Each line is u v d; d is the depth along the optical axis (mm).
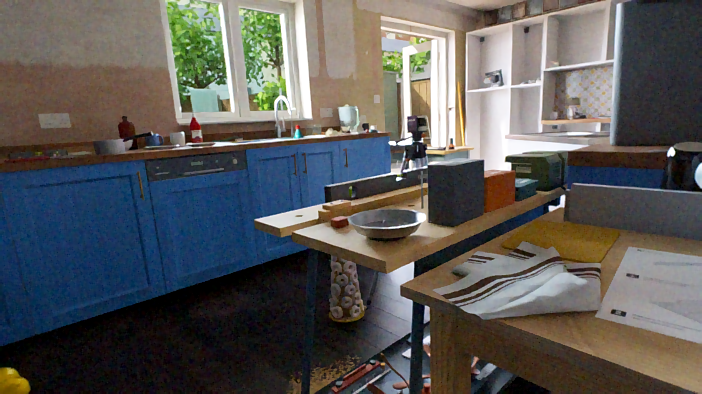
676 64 904
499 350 493
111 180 1996
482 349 512
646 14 926
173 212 2226
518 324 437
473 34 4978
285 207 2747
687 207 677
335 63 3660
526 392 1410
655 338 397
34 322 1840
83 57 2342
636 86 968
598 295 477
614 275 551
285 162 2703
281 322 2007
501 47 4985
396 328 1890
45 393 1547
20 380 1033
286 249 2784
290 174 2733
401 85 8750
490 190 859
